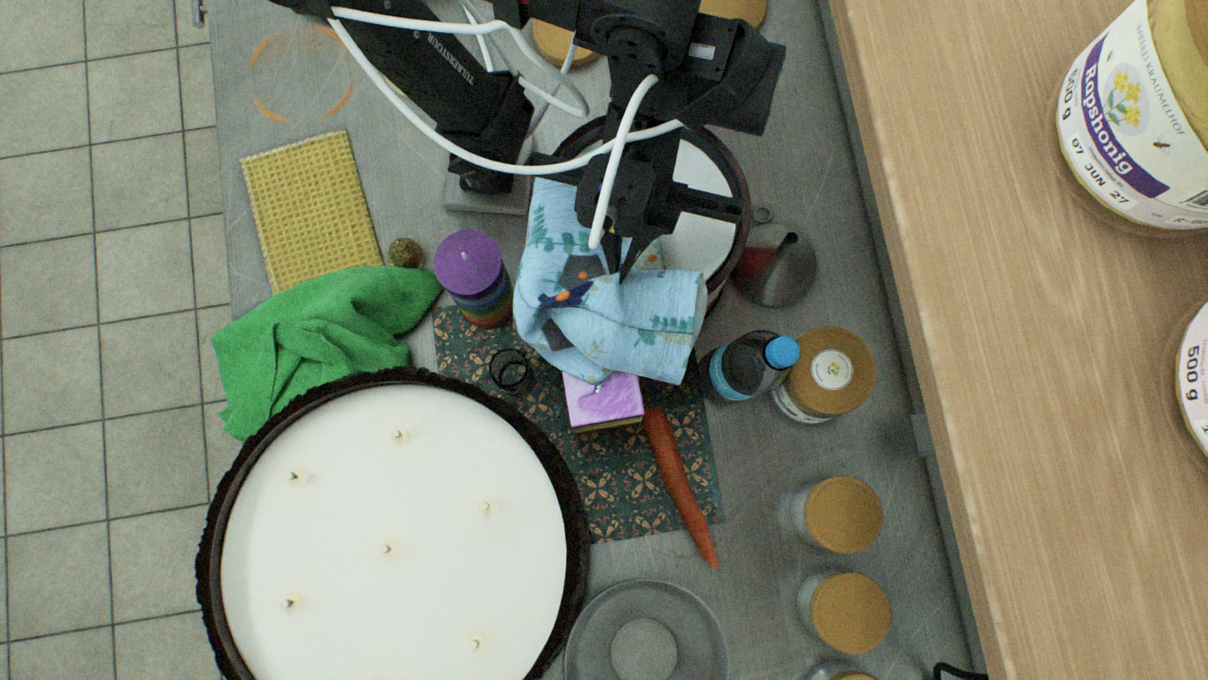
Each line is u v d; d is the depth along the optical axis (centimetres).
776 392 84.5
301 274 89.6
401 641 73.2
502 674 72.6
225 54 95.3
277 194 91.3
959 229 31.4
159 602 165.7
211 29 95.9
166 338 175.9
